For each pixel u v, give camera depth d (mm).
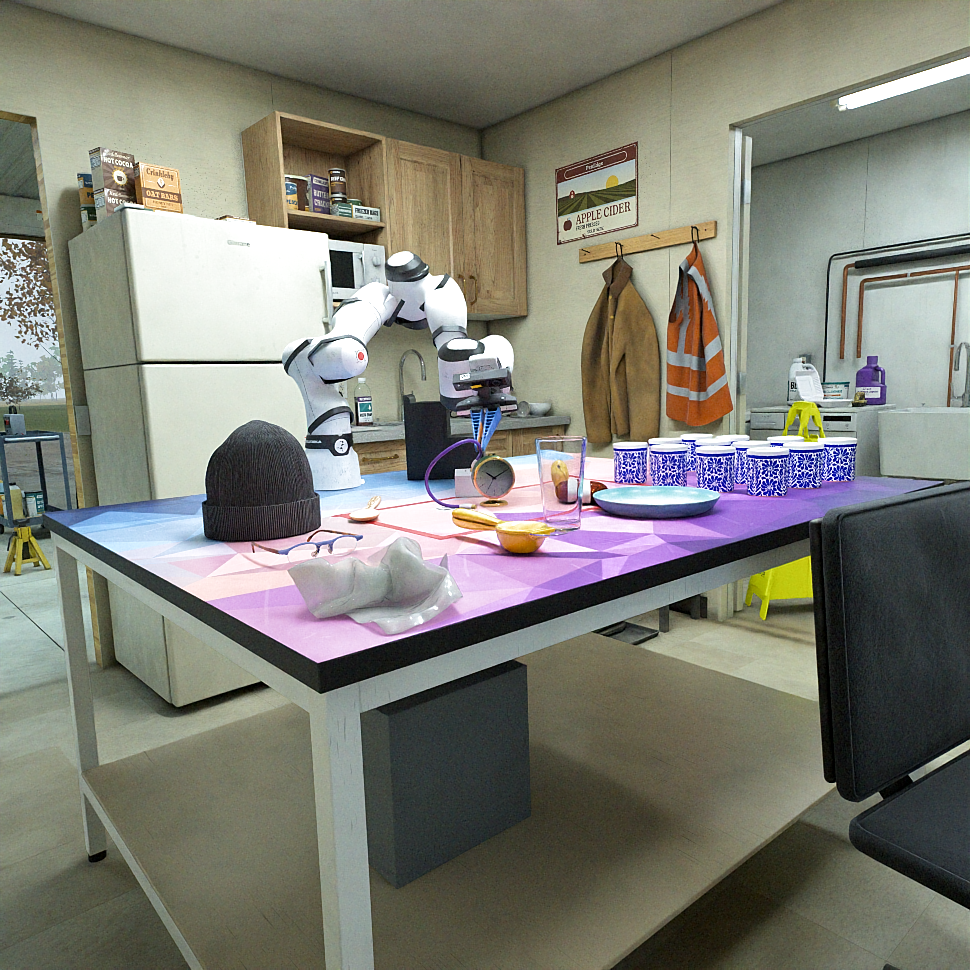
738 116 3007
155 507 1718
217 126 3162
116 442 2675
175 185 2669
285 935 1204
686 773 1642
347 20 2843
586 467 2209
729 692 2050
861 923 1513
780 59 2861
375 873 1344
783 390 5069
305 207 3241
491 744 1411
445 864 1361
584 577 980
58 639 3437
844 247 4675
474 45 3080
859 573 1072
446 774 1346
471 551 1154
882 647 1105
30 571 4802
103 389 2710
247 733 1906
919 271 4346
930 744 1186
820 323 4836
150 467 2437
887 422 4016
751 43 2936
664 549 1124
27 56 2710
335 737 739
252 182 3196
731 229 3124
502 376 1605
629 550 1125
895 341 4524
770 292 5056
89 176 2738
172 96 3036
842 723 1082
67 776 2199
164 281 2395
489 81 3445
